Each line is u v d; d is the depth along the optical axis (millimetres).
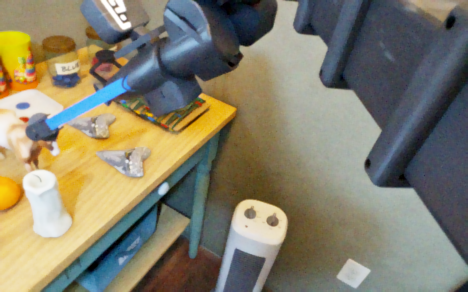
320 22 179
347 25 135
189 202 1294
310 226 1024
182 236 1447
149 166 693
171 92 326
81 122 747
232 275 953
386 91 117
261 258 864
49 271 495
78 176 643
